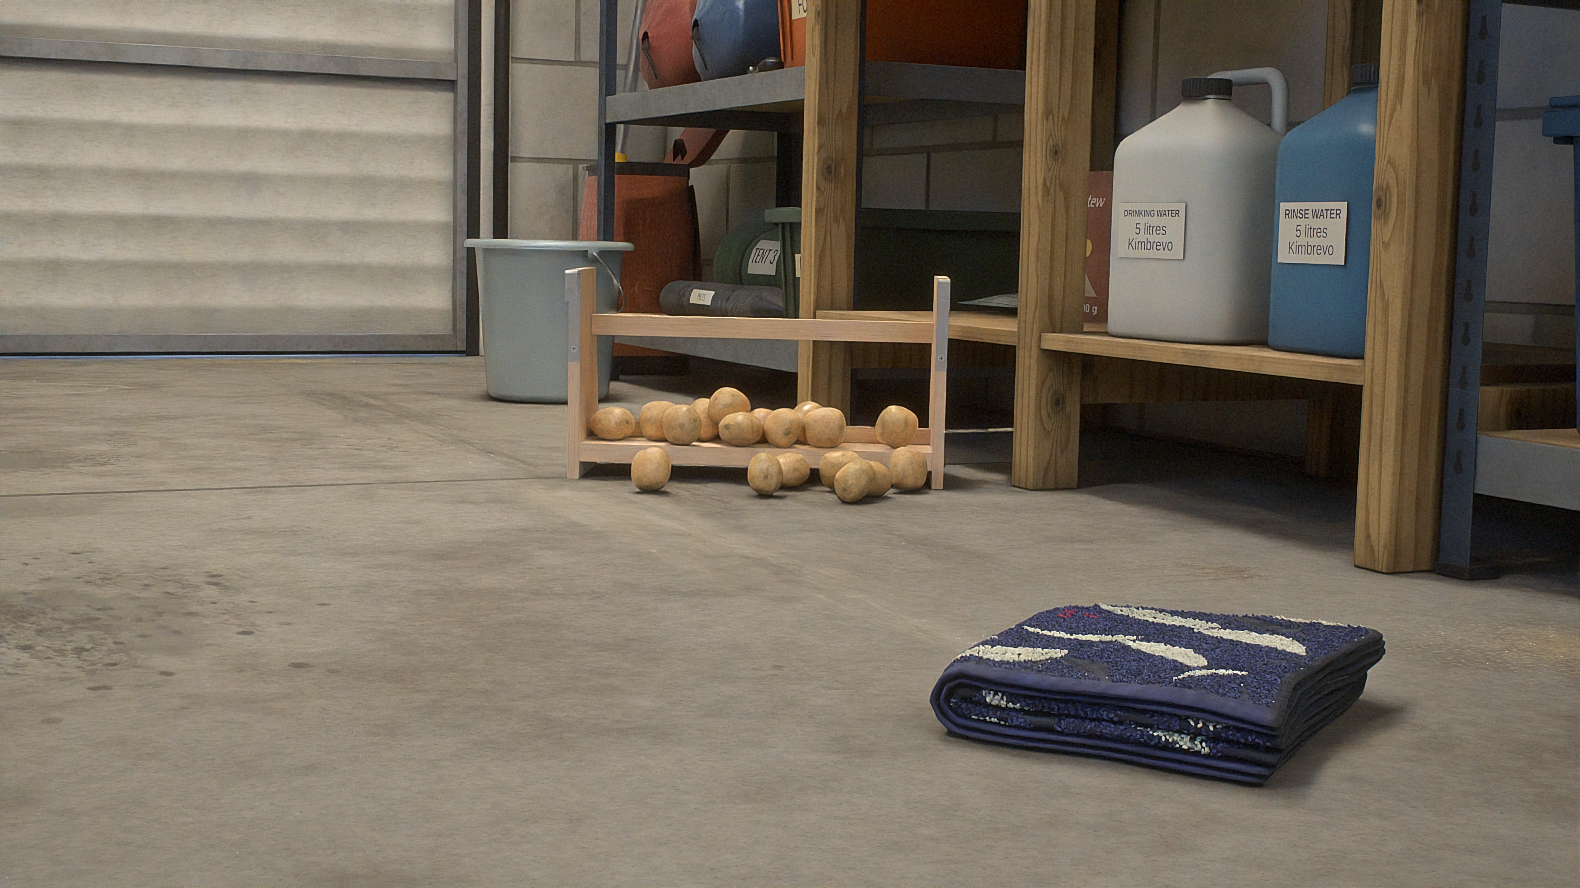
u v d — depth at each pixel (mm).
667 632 1427
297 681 1248
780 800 1010
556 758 1081
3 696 1190
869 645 1398
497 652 1348
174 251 4204
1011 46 3071
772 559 1760
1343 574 1749
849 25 2771
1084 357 2301
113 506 1992
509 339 3262
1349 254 1873
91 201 4121
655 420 2314
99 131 4113
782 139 3975
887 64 2892
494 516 1983
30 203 4070
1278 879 901
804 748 1114
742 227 3781
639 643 1387
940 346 2258
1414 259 1728
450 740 1113
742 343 3217
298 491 2136
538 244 3200
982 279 3078
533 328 3245
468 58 4390
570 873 888
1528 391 1811
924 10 3001
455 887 865
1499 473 1694
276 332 4314
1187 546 1891
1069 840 953
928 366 2890
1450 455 1742
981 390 3378
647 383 3784
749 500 2147
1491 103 1688
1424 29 1705
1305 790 1050
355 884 866
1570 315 2214
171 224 4195
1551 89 2226
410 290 4432
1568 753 1139
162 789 1003
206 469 2307
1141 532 1976
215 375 3736
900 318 2582
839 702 1225
